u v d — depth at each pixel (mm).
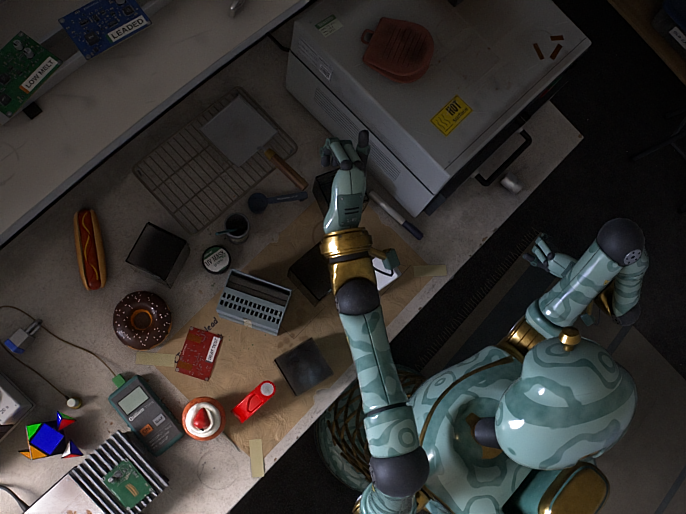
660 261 2349
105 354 1035
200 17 700
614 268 923
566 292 963
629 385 648
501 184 1320
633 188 2370
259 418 1094
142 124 671
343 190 738
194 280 1103
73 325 1027
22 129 620
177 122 1141
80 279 1043
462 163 1023
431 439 906
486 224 1293
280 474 1816
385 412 706
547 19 1129
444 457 895
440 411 919
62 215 1051
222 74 1182
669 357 2287
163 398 1052
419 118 1014
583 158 2325
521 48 1099
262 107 1195
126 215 1085
